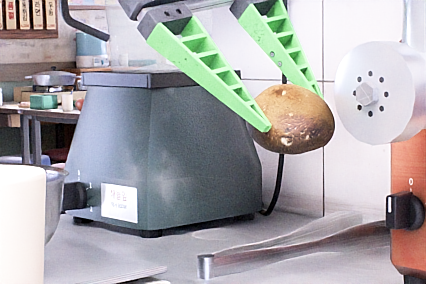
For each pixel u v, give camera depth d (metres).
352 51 0.649
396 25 0.989
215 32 1.191
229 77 0.661
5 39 5.603
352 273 0.819
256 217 1.086
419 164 0.736
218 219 1.078
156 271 0.725
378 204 1.025
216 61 0.666
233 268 0.822
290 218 1.077
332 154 1.067
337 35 1.048
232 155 1.035
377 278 0.801
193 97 1.007
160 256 0.896
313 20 1.072
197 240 0.966
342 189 1.060
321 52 1.067
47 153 5.463
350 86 0.650
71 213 1.058
